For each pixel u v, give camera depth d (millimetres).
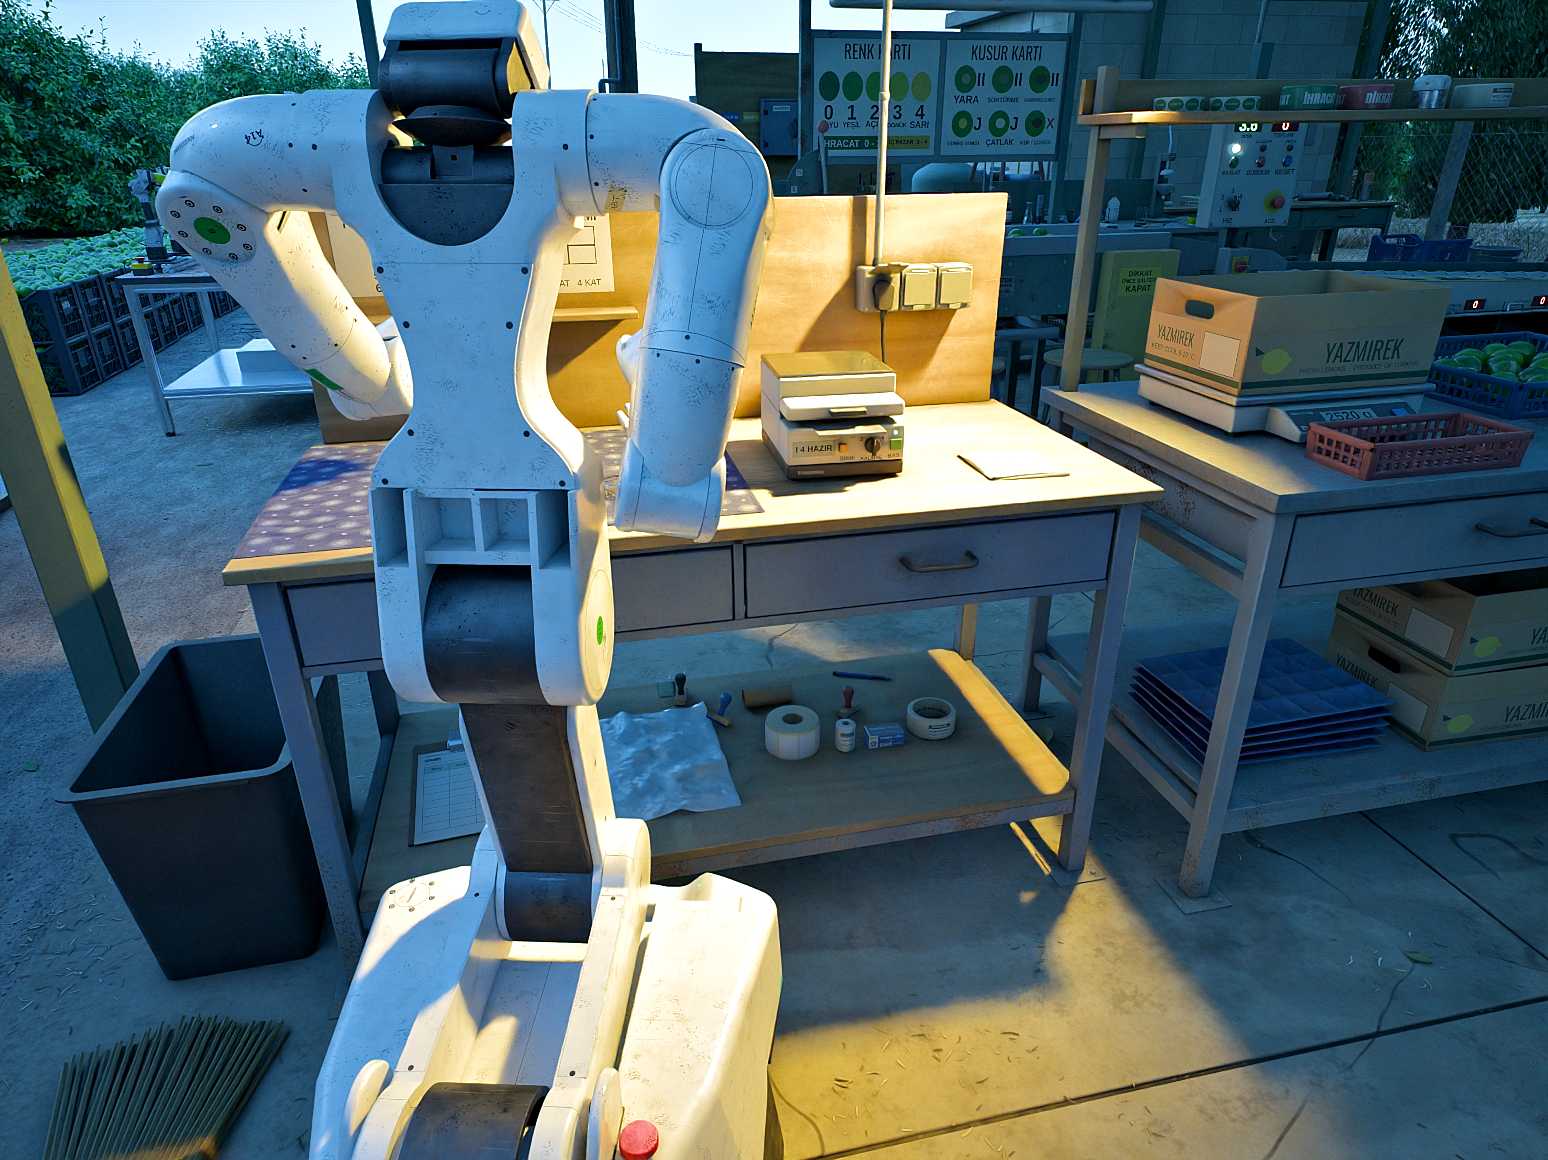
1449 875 1897
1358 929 1767
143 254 6958
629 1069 1069
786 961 1701
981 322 2030
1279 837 2000
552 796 1095
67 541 1750
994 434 1865
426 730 2022
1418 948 1726
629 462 846
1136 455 1865
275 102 829
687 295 803
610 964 1083
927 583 1560
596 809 1140
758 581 1489
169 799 1506
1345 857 1944
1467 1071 1501
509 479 900
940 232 1934
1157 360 1925
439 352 867
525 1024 1138
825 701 2116
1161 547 1817
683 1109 1025
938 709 2040
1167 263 3612
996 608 2994
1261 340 1678
